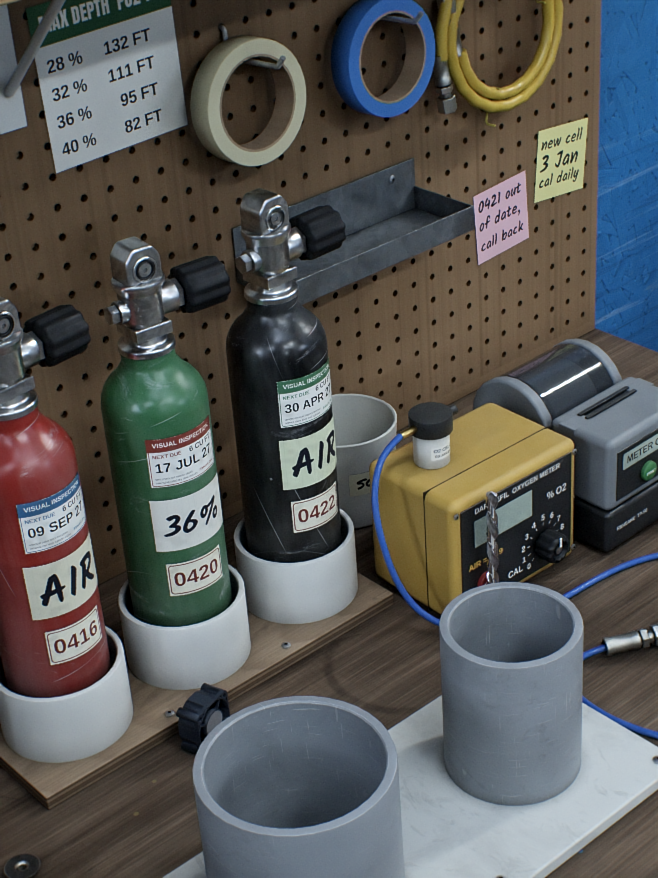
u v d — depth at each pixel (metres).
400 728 1.222
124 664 1.231
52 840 1.160
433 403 1.331
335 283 1.386
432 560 1.326
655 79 1.761
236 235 1.394
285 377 1.238
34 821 1.178
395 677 1.294
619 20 1.685
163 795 1.193
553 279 1.719
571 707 1.119
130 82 1.267
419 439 1.318
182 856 1.138
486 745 1.120
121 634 1.348
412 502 1.316
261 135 1.349
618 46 1.699
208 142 1.302
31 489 1.106
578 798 1.144
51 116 1.229
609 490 1.383
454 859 1.101
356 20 1.359
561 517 1.380
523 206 1.642
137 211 1.321
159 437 1.174
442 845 1.113
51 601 1.153
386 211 1.508
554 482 1.354
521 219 1.647
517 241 1.655
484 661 1.087
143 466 1.187
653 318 1.920
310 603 1.335
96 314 1.326
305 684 1.294
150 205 1.324
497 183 1.604
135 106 1.278
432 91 1.497
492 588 1.159
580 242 1.728
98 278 1.314
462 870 1.092
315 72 1.393
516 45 1.559
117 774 1.216
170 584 1.239
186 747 1.230
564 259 1.720
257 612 1.355
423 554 1.333
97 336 1.334
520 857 1.099
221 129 1.293
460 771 1.152
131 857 1.140
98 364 1.345
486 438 1.366
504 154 1.596
